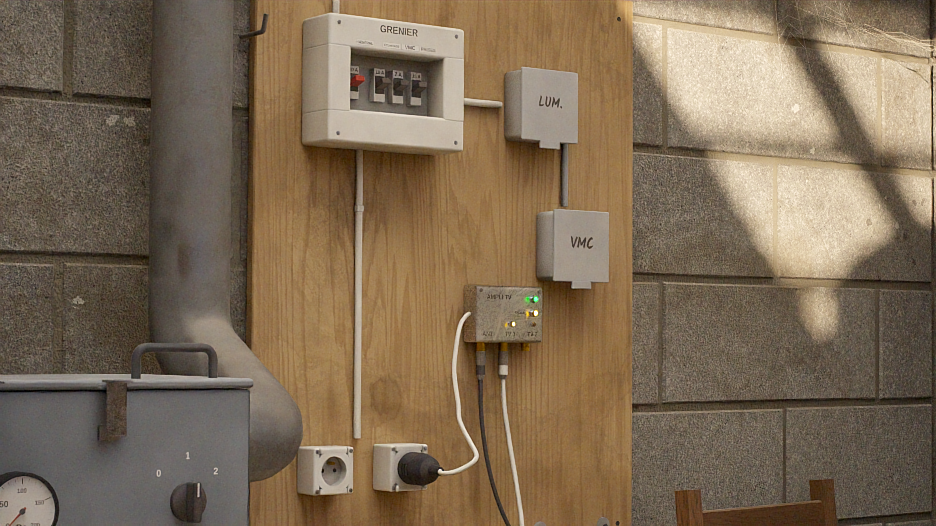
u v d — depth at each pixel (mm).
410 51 2507
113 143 2343
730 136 2987
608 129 2805
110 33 2343
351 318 2522
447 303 2618
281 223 2461
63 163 2301
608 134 2805
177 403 1916
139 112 2365
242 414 1961
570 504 2739
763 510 2893
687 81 2934
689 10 2941
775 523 2912
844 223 3139
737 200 2992
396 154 2573
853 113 3162
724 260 2970
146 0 2375
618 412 2800
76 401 1850
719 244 2965
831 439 3104
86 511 1852
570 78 2703
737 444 2974
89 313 2316
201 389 1937
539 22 2732
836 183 3130
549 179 2734
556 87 2687
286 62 2473
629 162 2828
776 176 3053
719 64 2977
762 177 3027
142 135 2367
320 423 2487
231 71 2308
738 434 2976
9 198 2258
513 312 2646
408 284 2579
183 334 2229
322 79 2441
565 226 2689
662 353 2891
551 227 2685
